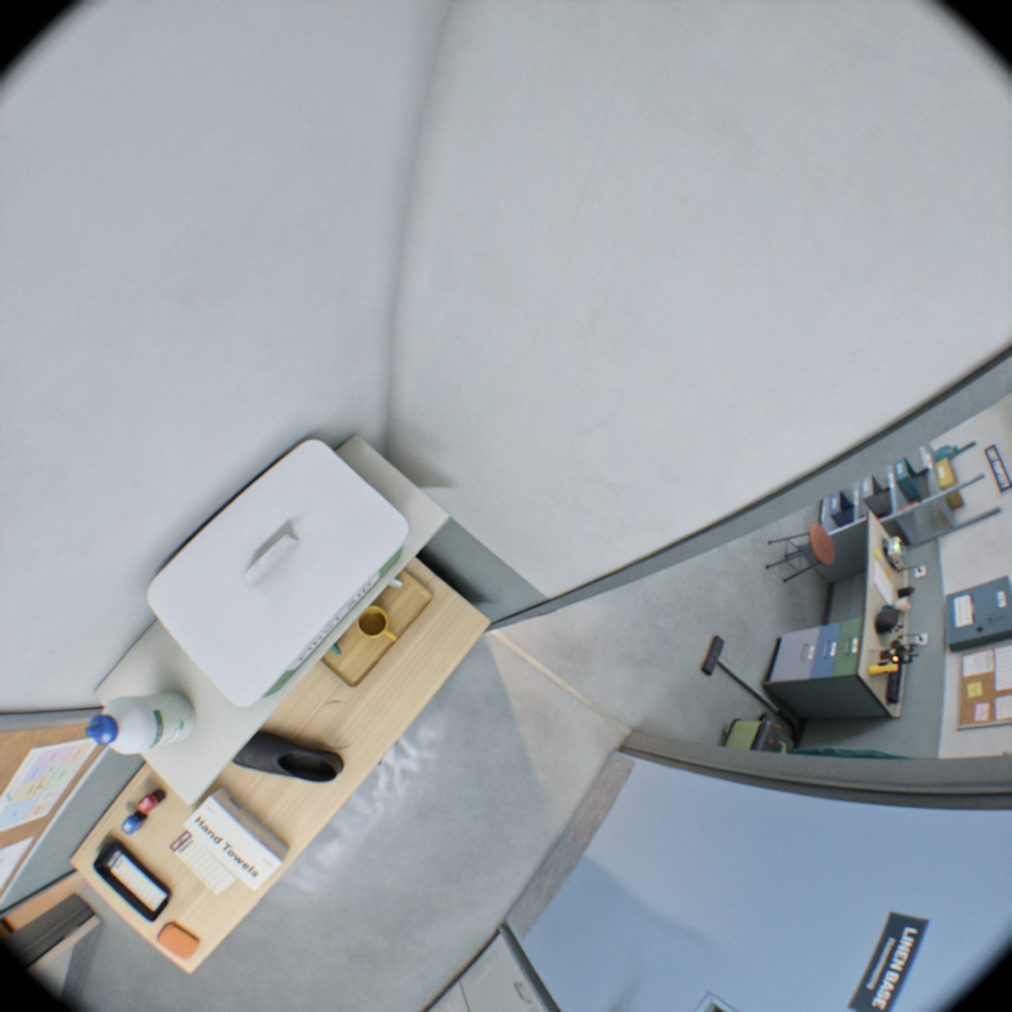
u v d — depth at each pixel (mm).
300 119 167
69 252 108
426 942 1097
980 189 73
